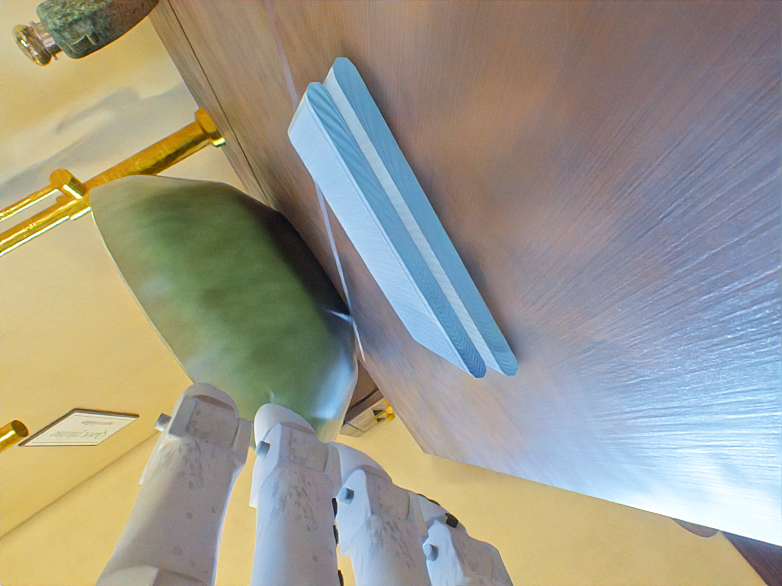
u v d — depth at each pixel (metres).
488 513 1.680
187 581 0.058
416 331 0.187
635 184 0.064
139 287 0.355
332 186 0.163
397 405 0.733
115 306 0.938
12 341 0.839
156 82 0.598
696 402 0.081
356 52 0.114
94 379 1.130
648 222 0.066
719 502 0.093
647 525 1.670
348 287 0.395
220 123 0.510
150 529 0.062
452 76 0.086
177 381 1.458
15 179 0.592
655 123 0.056
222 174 0.810
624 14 0.052
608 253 0.077
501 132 0.083
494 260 0.116
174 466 0.074
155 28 0.507
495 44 0.071
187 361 0.353
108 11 0.330
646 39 0.051
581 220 0.078
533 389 0.147
